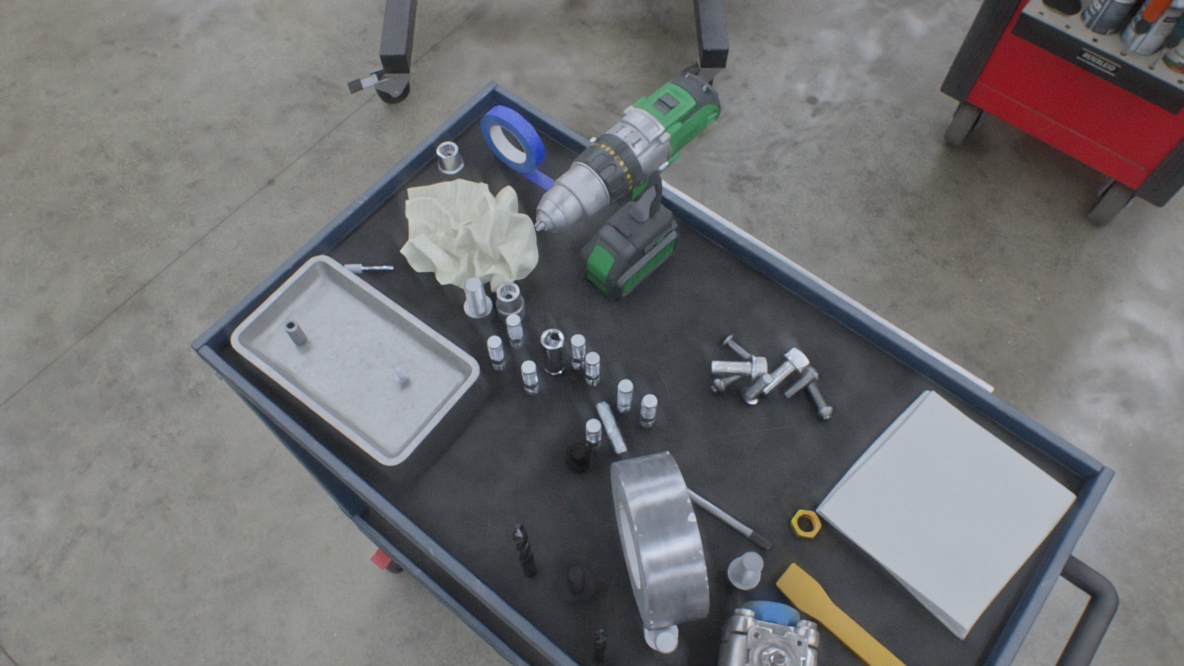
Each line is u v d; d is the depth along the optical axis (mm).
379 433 864
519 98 1053
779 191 2085
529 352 918
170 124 2185
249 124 2184
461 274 941
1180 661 1588
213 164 2125
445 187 1004
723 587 804
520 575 810
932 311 1931
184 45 2312
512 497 844
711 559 816
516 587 804
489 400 892
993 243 2015
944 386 896
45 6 2382
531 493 846
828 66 2274
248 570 1668
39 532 1702
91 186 2095
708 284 956
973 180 2100
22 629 1617
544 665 1333
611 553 819
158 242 2019
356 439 838
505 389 898
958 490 827
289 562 1675
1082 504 820
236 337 890
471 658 1593
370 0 2390
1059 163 2125
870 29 2336
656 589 681
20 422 1810
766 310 941
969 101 1960
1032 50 1771
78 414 1818
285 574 1664
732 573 790
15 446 1785
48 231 2034
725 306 943
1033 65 1794
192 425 1807
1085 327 1912
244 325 896
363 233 988
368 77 2143
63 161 2131
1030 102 1860
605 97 2224
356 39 2321
